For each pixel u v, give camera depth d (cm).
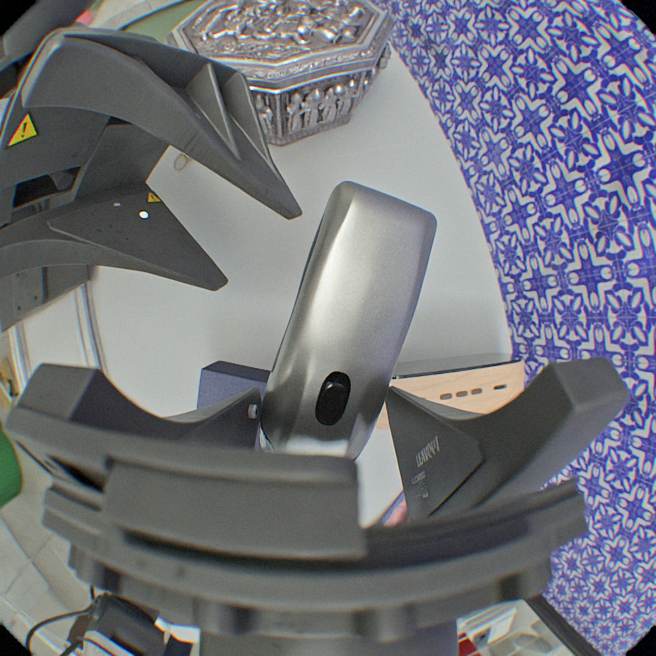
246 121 10.8
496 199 25.0
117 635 10.6
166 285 26.5
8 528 87.6
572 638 9.7
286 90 17.6
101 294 25.8
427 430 9.4
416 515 10.0
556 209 17.8
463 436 6.9
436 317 28.8
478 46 15.6
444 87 23.9
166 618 23.1
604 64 5.8
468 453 6.5
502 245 26.6
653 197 8.2
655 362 11.0
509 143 19.7
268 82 16.4
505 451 5.1
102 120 7.0
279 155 27.1
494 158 22.6
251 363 27.4
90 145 7.7
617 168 10.3
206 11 14.2
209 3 14.5
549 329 22.9
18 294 21.1
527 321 25.9
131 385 26.3
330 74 17.5
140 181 13.3
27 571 75.1
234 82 10.0
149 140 10.7
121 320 26.1
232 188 26.8
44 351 25.0
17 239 6.5
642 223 10.0
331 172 27.6
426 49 22.4
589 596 12.3
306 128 24.8
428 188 28.5
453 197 28.8
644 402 12.1
